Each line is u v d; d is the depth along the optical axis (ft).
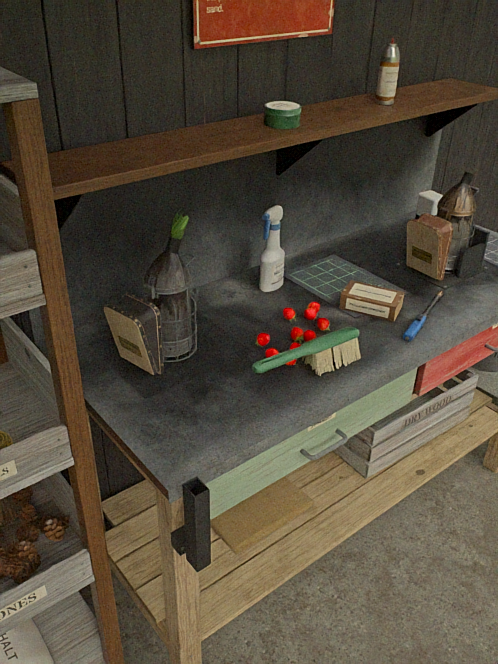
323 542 5.931
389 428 6.374
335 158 6.313
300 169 6.078
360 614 6.263
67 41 4.248
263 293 5.832
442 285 6.012
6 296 3.264
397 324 5.434
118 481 6.466
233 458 4.083
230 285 5.945
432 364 5.352
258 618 6.204
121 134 4.792
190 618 4.833
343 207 6.723
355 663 5.850
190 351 5.034
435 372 5.454
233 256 6.035
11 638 5.253
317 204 6.449
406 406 7.571
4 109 2.942
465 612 6.305
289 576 5.645
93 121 4.609
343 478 6.613
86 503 4.285
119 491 6.542
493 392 7.980
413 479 6.622
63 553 4.833
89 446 4.072
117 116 4.708
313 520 6.145
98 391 4.591
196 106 5.096
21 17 4.011
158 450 4.100
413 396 5.534
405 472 6.704
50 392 4.199
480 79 7.293
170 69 4.808
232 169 5.560
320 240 6.726
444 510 7.388
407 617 6.246
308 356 4.843
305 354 4.705
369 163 6.669
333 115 5.490
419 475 6.672
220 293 5.816
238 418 4.377
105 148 4.592
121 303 4.598
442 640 6.055
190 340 4.971
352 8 5.655
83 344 5.085
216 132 4.987
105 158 4.406
